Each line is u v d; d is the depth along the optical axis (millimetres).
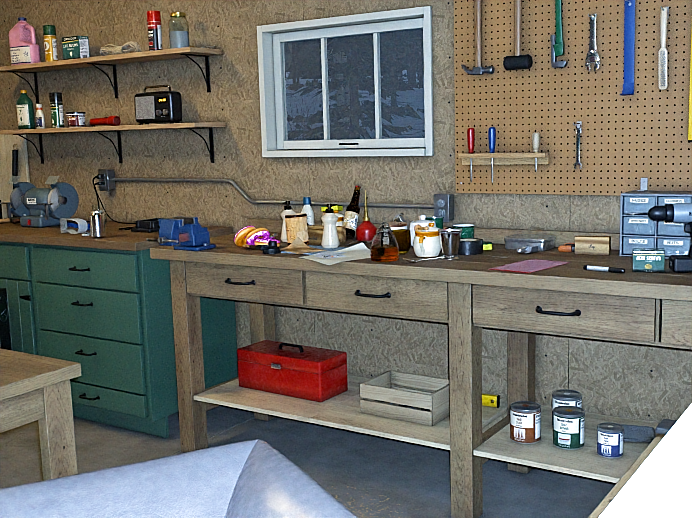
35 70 4739
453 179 3539
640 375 3229
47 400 2364
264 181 4083
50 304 4120
